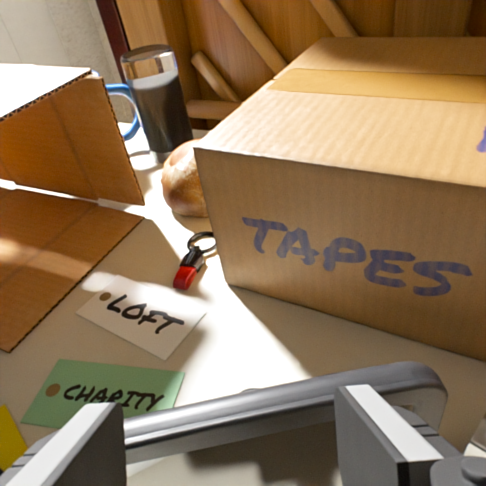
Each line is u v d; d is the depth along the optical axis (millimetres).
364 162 239
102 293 382
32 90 337
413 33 464
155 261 408
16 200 528
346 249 276
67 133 441
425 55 350
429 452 60
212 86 664
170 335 335
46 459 66
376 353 298
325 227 273
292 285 326
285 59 603
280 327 327
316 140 267
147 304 364
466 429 251
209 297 362
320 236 280
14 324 365
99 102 393
